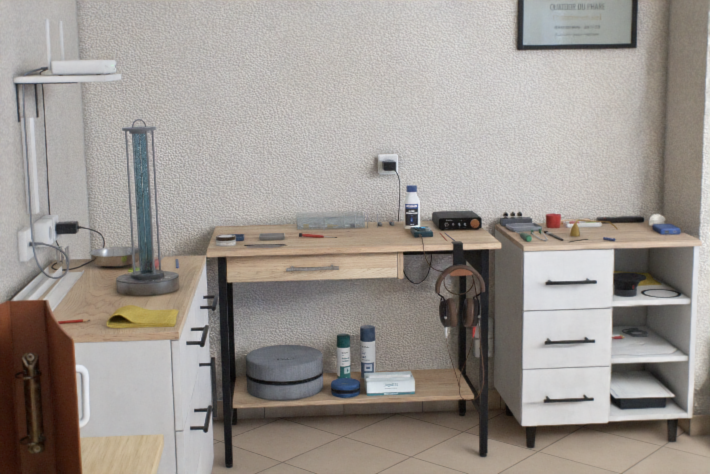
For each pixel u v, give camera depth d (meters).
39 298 2.647
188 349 2.525
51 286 2.785
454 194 3.875
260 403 3.577
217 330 3.897
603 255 3.458
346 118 3.799
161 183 3.790
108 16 3.679
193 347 2.666
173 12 3.693
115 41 3.695
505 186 3.884
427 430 3.799
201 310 2.963
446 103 3.817
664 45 3.839
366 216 3.865
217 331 3.897
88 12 3.672
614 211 3.931
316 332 3.925
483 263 3.427
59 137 3.317
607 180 3.909
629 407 3.636
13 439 1.420
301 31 3.736
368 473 3.417
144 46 3.705
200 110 3.757
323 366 3.950
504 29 3.787
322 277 3.396
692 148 3.637
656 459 3.497
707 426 3.705
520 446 3.631
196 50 3.720
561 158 3.882
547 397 3.511
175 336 2.306
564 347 3.502
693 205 3.641
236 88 3.753
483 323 3.462
